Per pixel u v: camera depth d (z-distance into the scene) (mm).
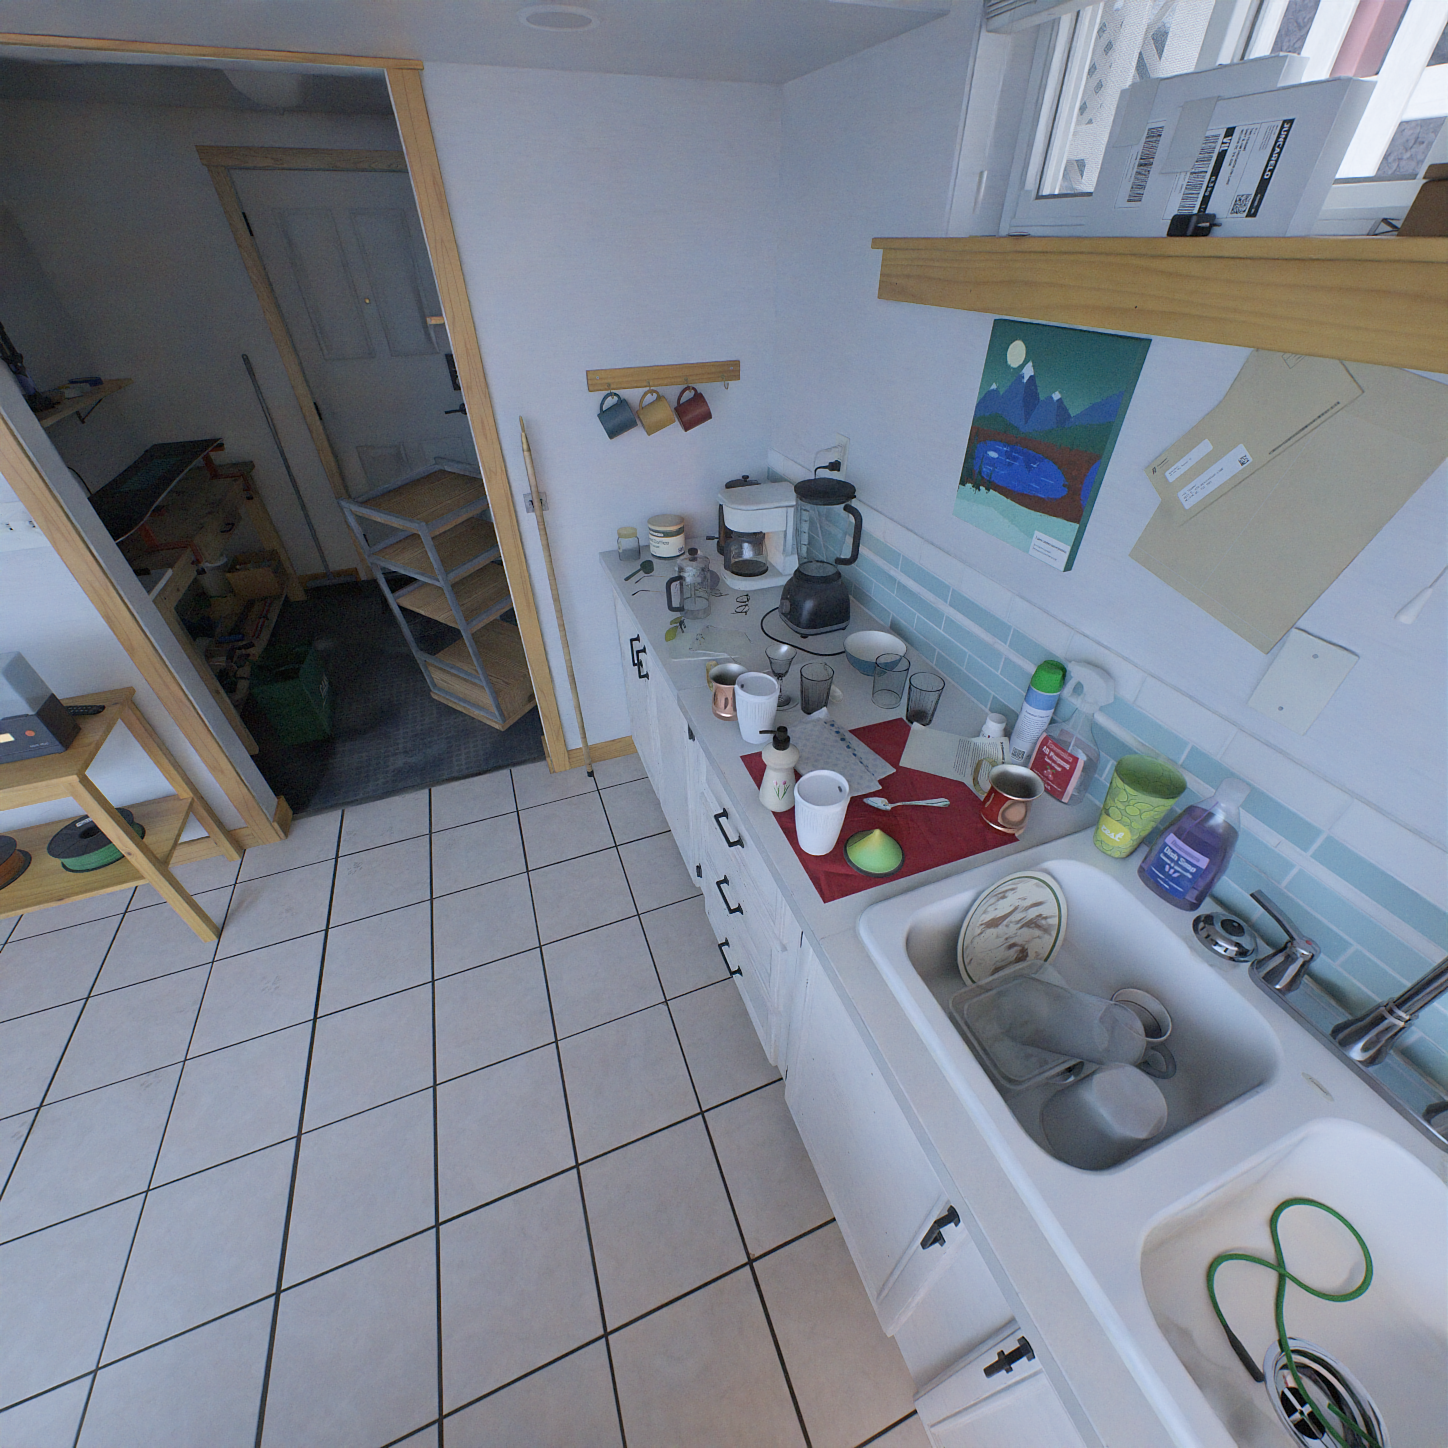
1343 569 763
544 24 1132
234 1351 1262
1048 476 1109
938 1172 748
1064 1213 676
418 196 1480
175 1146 1548
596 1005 1825
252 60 1292
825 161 1523
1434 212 617
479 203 1539
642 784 2558
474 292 1633
